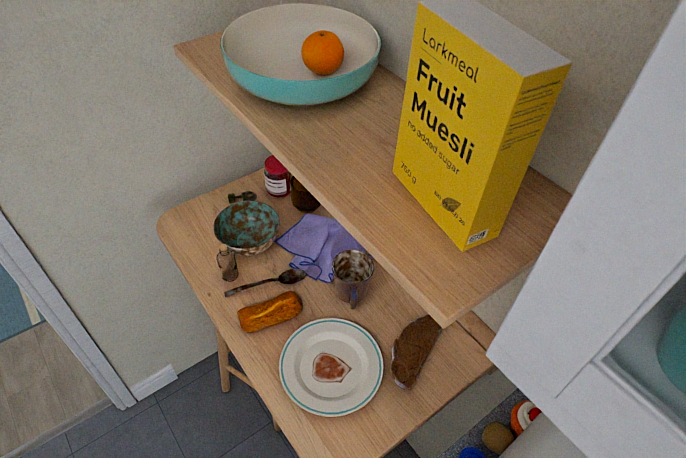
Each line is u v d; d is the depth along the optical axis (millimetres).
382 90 859
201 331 1768
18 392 1786
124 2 921
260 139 779
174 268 1469
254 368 927
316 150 742
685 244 265
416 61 568
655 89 243
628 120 261
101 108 1022
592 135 631
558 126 667
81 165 1076
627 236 291
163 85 1075
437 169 603
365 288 993
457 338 982
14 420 1719
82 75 957
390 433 853
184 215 1187
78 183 1099
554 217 662
